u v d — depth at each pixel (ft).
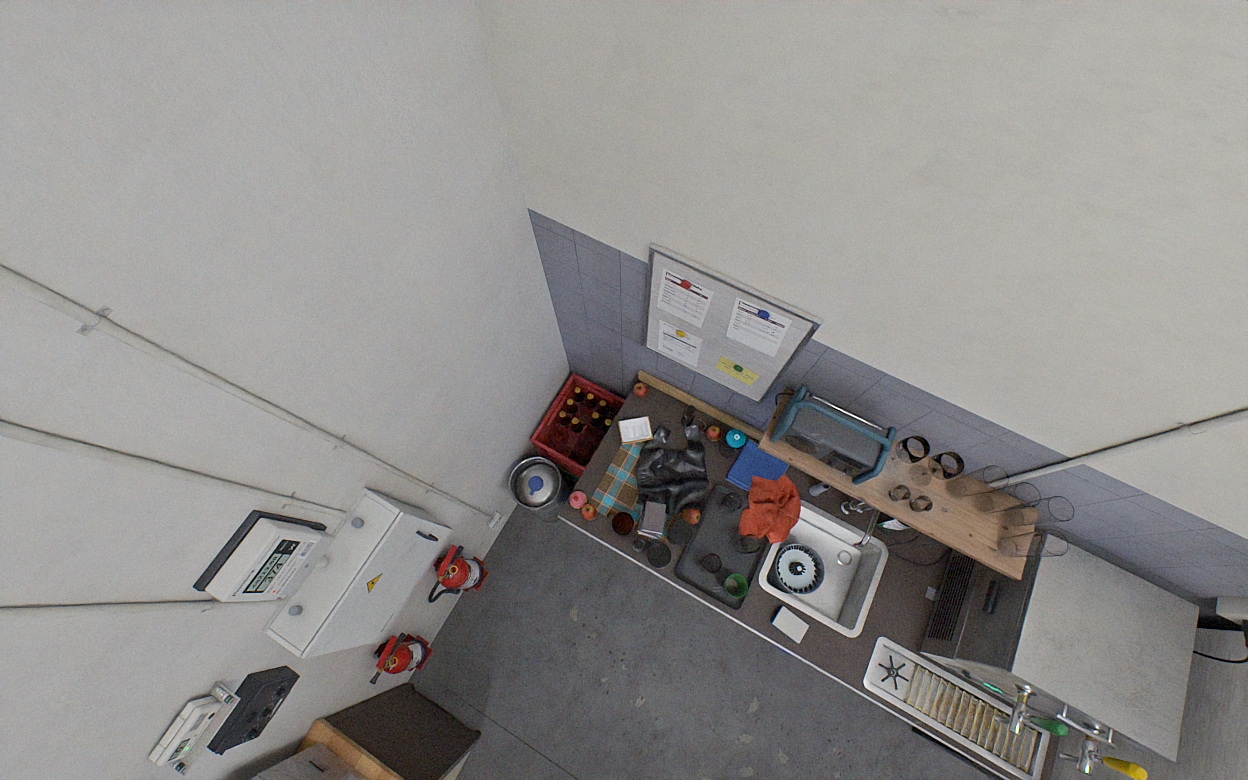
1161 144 2.058
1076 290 2.776
